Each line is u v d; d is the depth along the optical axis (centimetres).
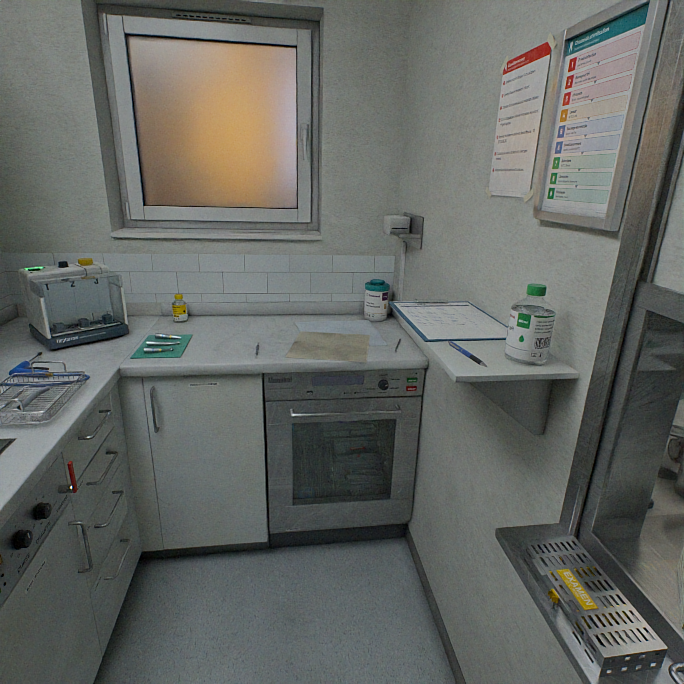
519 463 107.5
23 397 133.6
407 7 187.9
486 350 94.4
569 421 88.5
